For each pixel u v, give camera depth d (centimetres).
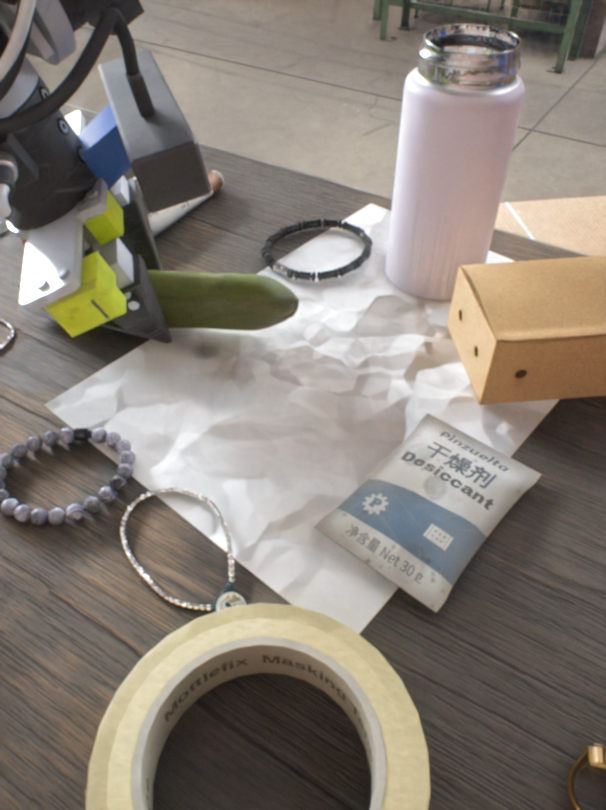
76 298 29.4
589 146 256.7
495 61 33.8
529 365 34.5
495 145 36.4
